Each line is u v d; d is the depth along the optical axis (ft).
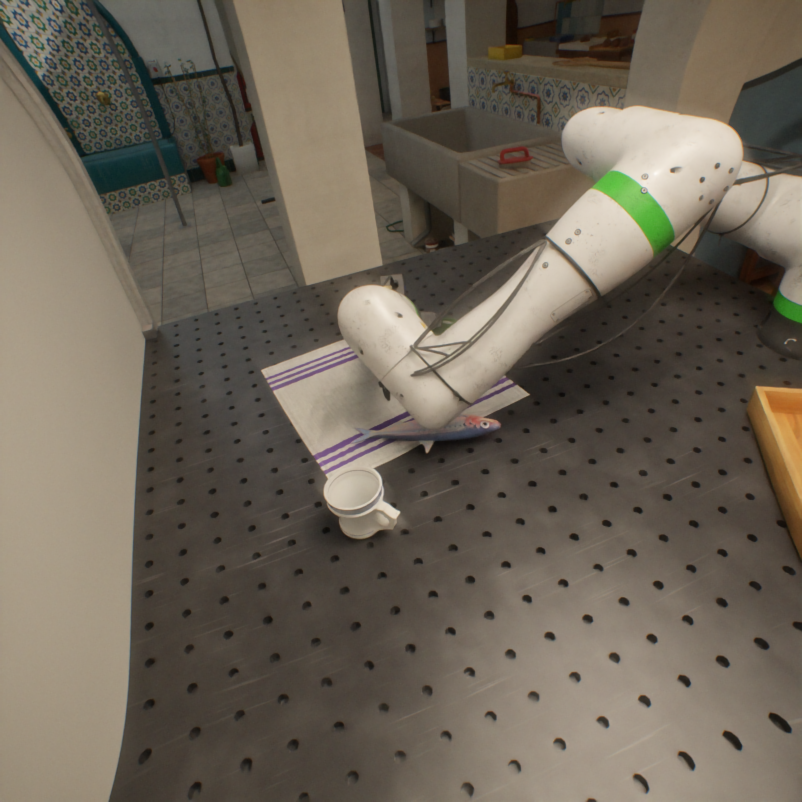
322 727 1.709
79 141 17.407
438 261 4.421
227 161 19.608
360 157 5.465
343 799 1.538
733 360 2.946
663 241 2.037
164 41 16.826
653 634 1.818
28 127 2.907
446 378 2.233
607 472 2.424
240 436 2.938
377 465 2.628
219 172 17.972
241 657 1.934
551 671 1.767
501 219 7.519
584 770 1.525
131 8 16.295
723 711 1.607
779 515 2.120
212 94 18.073
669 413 2.676
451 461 2.594
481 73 10.419
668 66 6.379
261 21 4.445
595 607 1.927
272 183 6.010
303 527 2.383
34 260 2.296
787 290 2.814
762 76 6.934
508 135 9.993
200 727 1.744
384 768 1.591
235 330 3.902
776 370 2.834
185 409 3.200
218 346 3.748
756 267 9.235
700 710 1.613
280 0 4.414
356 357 3.422
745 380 2.800
